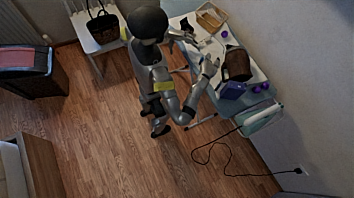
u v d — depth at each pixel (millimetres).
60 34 1940
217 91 1049
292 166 1463
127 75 2009
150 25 633
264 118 955
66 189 1555
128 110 1862
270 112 899
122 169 1653
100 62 2033
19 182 1161
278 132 1447
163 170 1686
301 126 1237
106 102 1869
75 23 1635
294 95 1189
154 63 783
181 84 2040
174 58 2160
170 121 1867
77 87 1896
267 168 1748
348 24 827
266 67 1300
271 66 1259
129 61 2078
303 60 1052
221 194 1665
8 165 1140
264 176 1766
